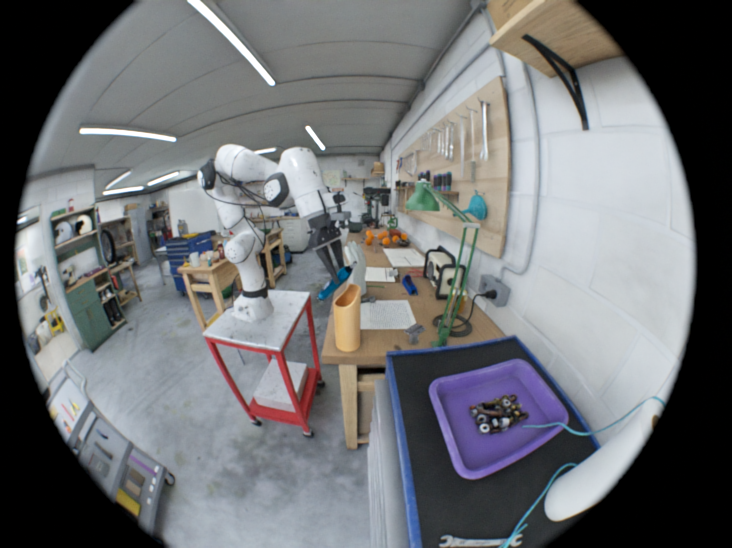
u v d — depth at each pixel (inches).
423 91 49.29
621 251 6.61
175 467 17.61
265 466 27.79
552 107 10.86
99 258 49.29
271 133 100.76
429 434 11.08
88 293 36.76
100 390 21.31
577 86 5.86
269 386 39.65
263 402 36.95
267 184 18.20
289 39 26.96
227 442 31.13
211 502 13.69
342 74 46.78
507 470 6.24
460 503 5.19
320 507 20.06
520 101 15.54
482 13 10.80
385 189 107.47
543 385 10.95
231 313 33.57
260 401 36.95
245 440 33.27
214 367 55.02
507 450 7.75
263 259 113.73
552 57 5.54
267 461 29.20
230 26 15.83
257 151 133.02
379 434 12.44
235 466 25.49
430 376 16.77
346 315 21.56
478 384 14.59
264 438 35.17
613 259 7.59
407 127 74.28
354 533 14.19
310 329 45.86
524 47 6.69
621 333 5.74
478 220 30.06
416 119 59.05
